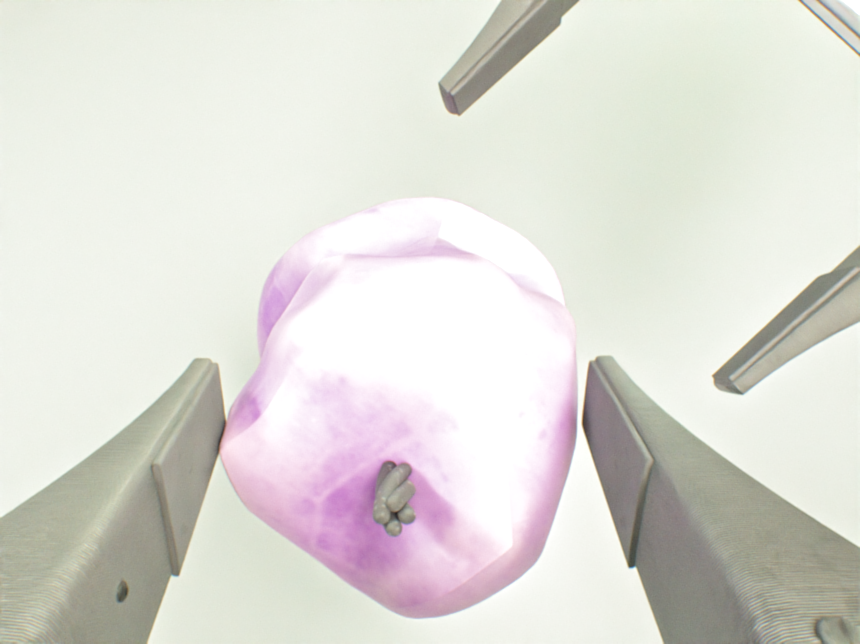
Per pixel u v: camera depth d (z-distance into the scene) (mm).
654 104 360
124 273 310
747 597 77
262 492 127
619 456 115
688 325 334
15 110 322
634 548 110
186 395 118
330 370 123
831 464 326
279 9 349
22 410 293
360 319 124
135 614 93
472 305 129
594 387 131
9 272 305
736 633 77
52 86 327
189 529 114
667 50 368
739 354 161
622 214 343
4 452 288
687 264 341
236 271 316
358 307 126
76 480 94
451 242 197
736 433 324
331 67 345
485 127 346
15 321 301
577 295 331
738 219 350
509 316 131
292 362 126
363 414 125
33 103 324
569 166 346
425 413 126
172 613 281
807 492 321
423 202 211
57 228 312
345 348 122
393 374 123
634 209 345
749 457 322
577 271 334
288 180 329
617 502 116
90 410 296
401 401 124
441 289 131
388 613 290
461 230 202
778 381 332
